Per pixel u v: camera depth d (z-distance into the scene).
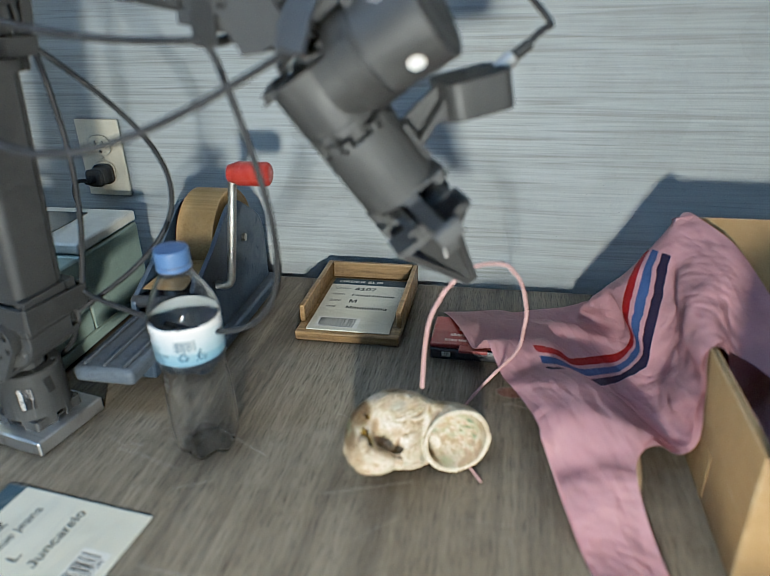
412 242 0.422
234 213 0.721
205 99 0.342
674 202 0.819
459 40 0.377
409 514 0.519
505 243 0.886
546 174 0.834
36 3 0.866
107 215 0.814
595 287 0.889
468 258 0.468
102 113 0.918
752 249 0.612
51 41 0.886
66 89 0.913
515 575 0.463
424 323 0.809
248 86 0.860
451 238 0.370
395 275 0.899
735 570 0.447
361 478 0.558
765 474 0.409
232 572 0.472
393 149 0.402
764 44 0.724
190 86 0.875
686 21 0.729
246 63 0.847
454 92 0.401
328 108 0.379
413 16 0.336
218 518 0.520
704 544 0.484
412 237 0.427
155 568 0.477
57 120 0.522
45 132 0.949
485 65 0.432
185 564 0.479
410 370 0.712
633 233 0.846
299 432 0.618
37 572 0.474
